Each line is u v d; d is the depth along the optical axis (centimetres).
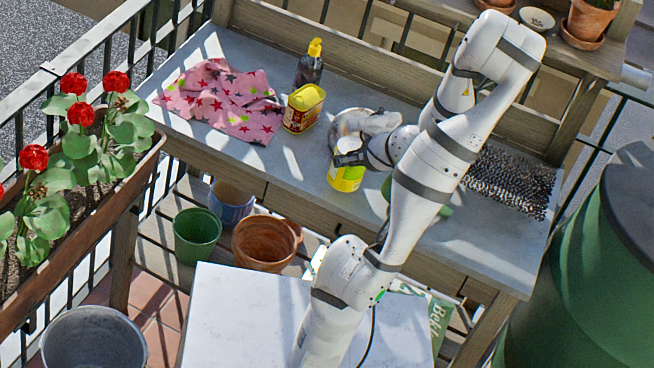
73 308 214.6
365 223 165.7
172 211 243.1
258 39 217.1
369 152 148.9
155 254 229.4
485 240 160.4
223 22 220.1
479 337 163.3
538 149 182.6
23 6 369.3
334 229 171.8
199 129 186.8
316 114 187.2
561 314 149.1
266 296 152.6
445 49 193.2
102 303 246.2
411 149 116.2
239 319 148.2
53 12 366.3
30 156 138.7
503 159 172.8
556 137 175.9
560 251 154.7
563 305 148.0
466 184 174.0
